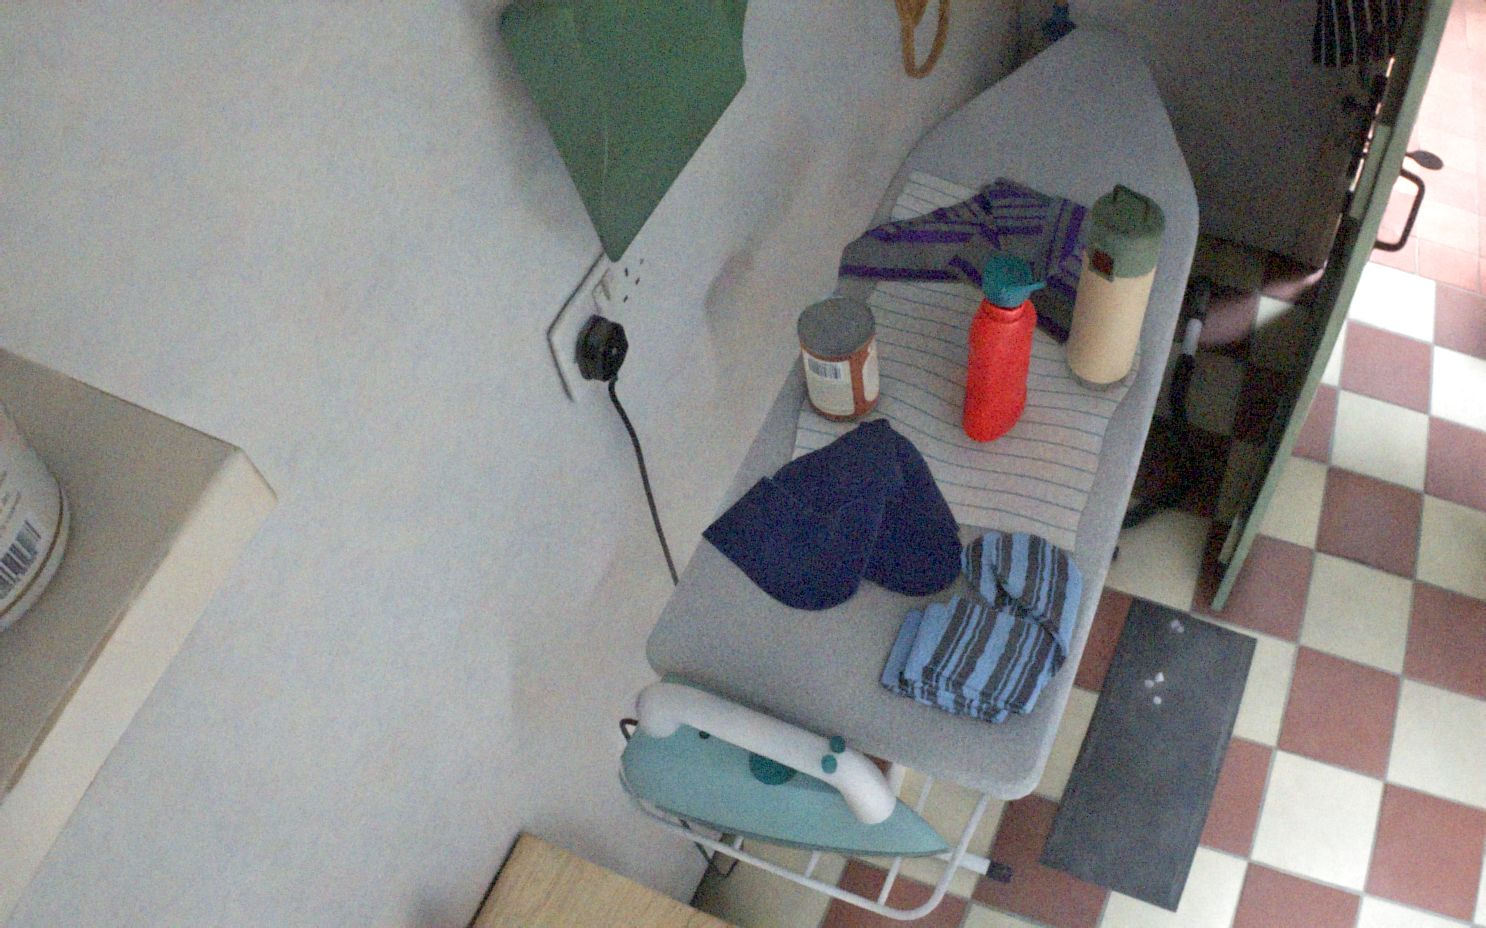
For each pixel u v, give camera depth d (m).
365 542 0.758
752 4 1.082
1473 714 1.732
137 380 0.537
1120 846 1.706
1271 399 2.182
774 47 1.159
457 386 0.813
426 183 0.714
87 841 0.567
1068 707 1.865
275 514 0.665
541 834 1.153
